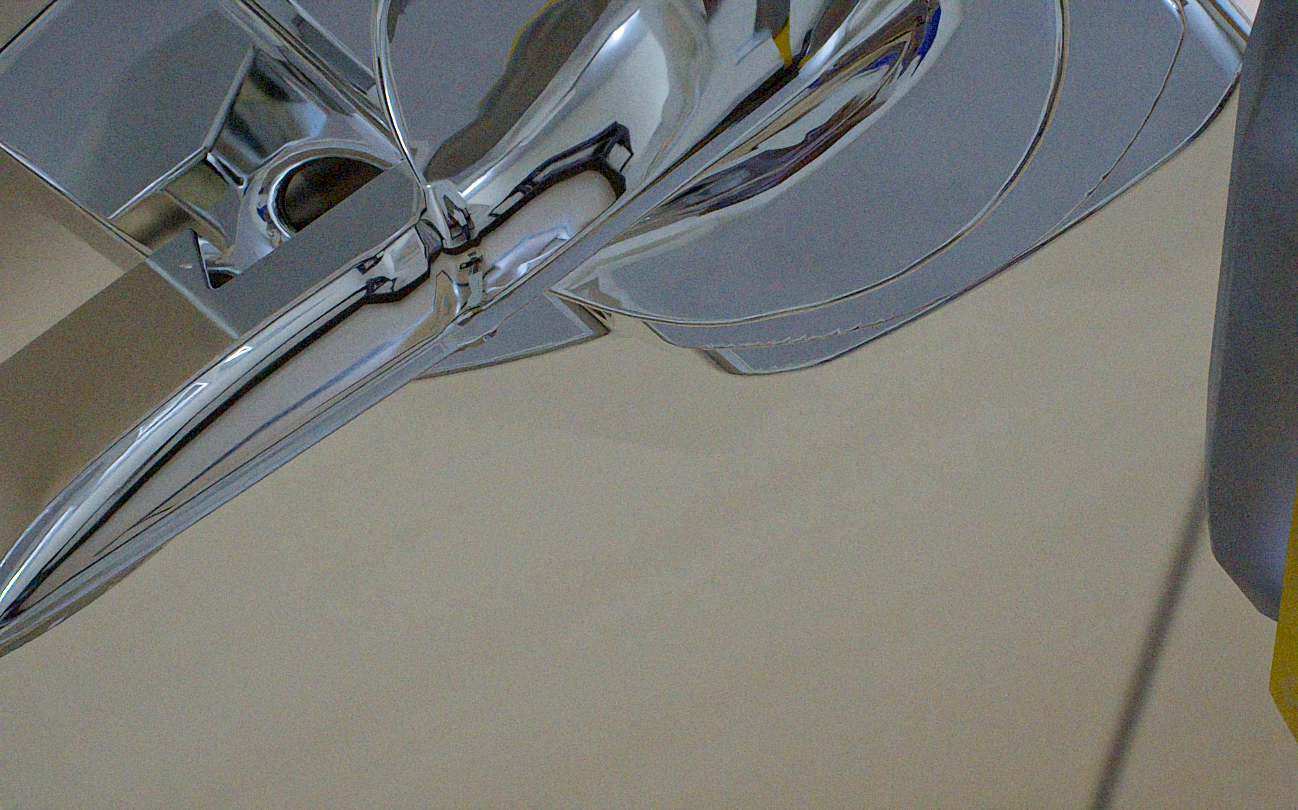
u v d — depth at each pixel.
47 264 0.120
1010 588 0.133
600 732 0.140
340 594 0.134
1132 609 0.134
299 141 0.110
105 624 0.135
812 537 0.131
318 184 0.117
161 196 0.112
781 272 0.099
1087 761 0.141
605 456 0.127
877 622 0.135
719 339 0.107
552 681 0.138
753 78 0.089
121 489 0.102
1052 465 0.128
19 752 0.142
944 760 0.141
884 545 0.131
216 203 0.112
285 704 0.139
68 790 0.143
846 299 0.100
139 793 0.144
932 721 0.139
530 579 0.133
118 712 0.139
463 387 0.125
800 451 0.127
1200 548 0.131
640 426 0.126
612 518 0.130
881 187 0.097
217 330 0.102
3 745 0.141
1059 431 0.126
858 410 0.125
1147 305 0.121
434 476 0.128
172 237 0.113
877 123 0.095
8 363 0.114
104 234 0.119
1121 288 0.121
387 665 0.137
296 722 0.140
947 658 0.136
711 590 0.133
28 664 0.137
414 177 0.096
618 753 0.141
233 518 0.130
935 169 0.096
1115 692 0.138
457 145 0.095
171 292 0.107
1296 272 0.051
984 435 0.126
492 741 0.141
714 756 0.141
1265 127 0.051
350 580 0.133
